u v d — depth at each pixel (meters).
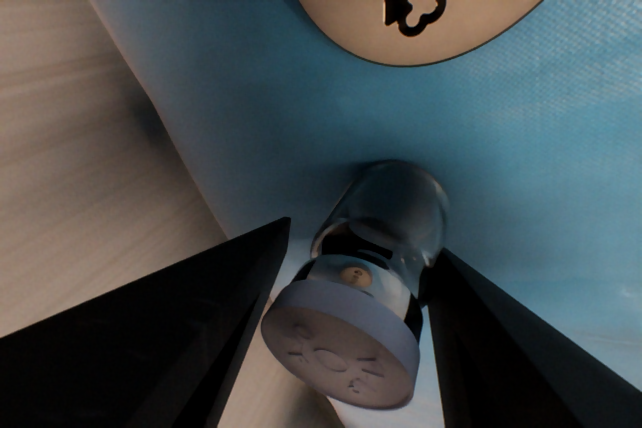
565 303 0.085
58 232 0.128
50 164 0.127
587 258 0.077
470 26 0.051
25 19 0.124
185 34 0.088
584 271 0.079
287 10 0.072
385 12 0.054
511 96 0.062
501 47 0.058
